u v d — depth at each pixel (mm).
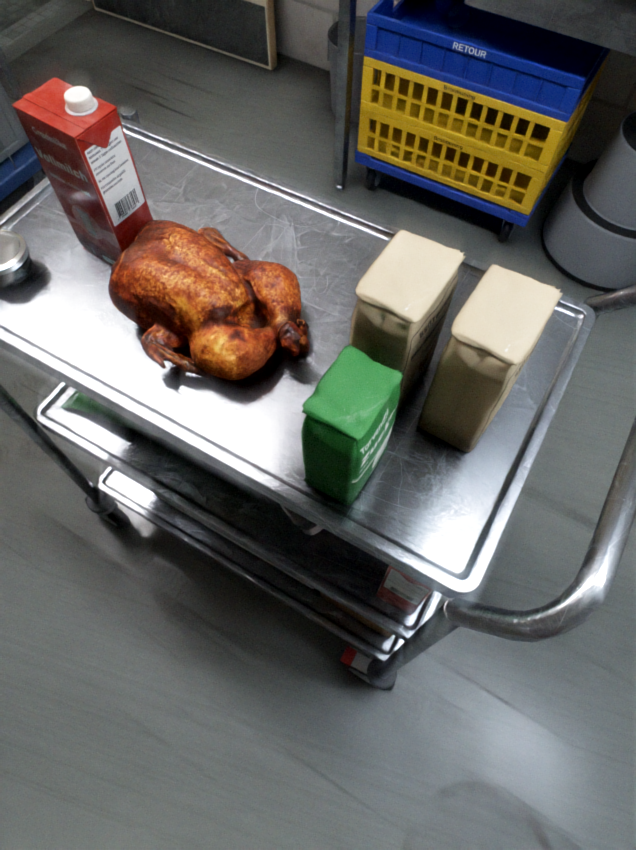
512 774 1187
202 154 809
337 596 827
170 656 1294
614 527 457
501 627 469
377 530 558
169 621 1330
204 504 902
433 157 1750
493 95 1510
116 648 1301
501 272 496
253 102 2262
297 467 589
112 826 1144
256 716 1237
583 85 1395
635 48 1214
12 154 1851
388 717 1237
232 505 901
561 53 1611
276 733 1222
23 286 703
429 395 552
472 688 1264
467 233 1925
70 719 1233
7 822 1147
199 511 888
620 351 1696
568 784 1179
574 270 1797
